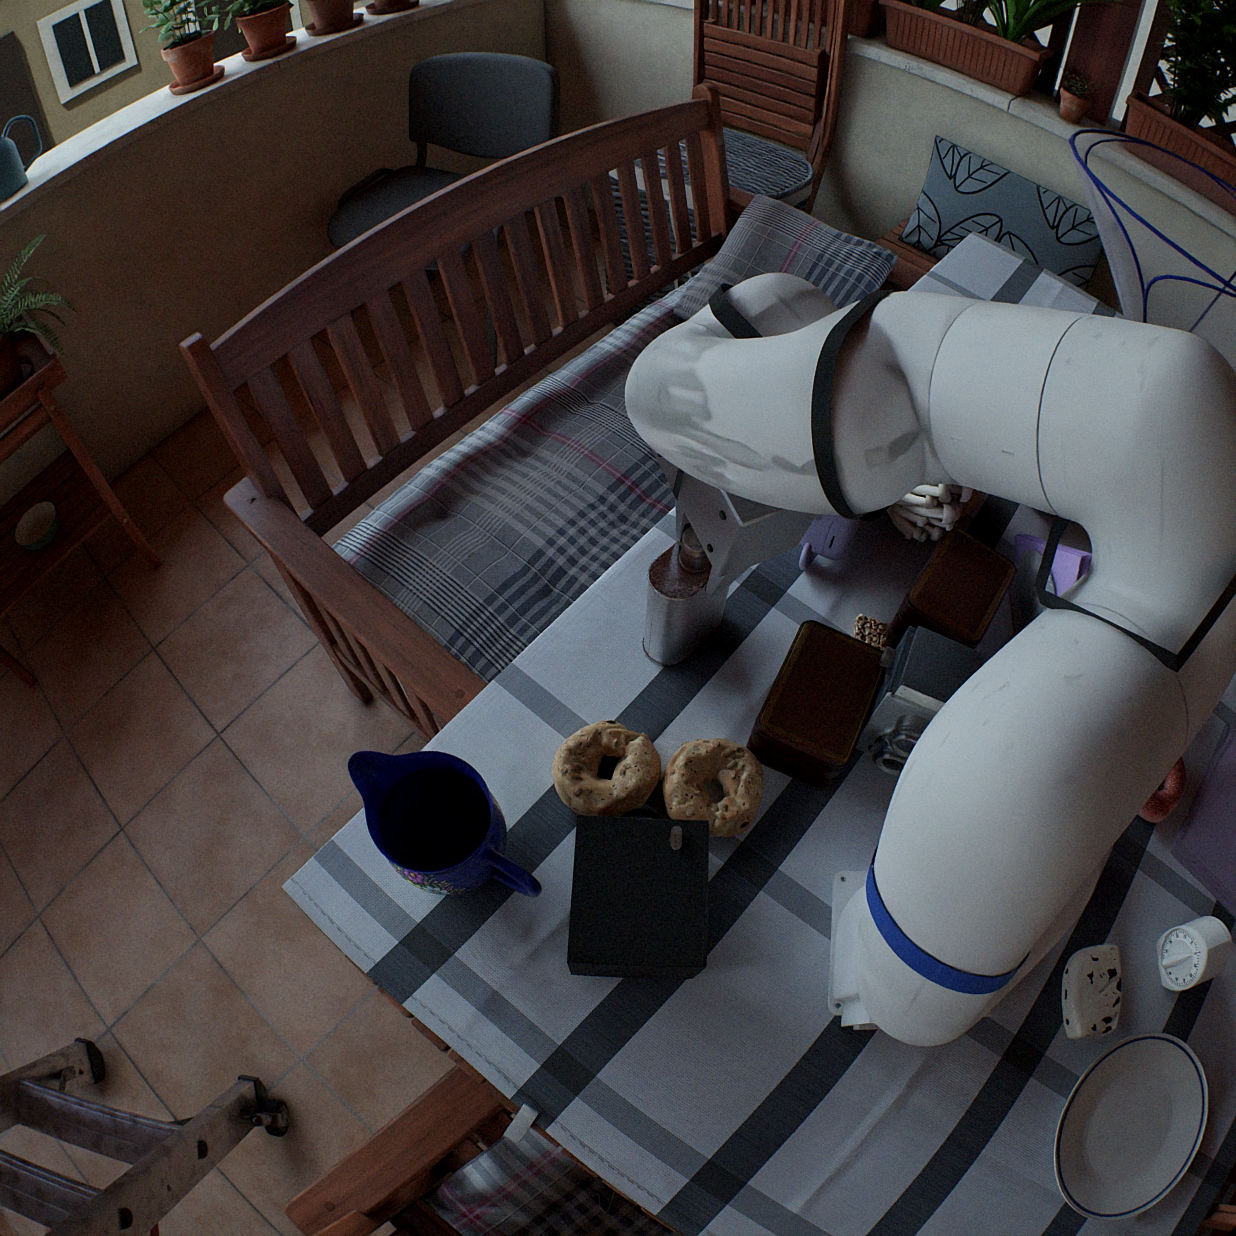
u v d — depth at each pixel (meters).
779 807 0.666
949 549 0.744
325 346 2.211
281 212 1.874
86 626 1.657
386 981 0.575
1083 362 0.212
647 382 0.360
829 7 1.484
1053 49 1.366
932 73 1.475
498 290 1.217
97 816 1.393
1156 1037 0.503
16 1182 0.559
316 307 0.974
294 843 1.397
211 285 1.840
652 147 1.301
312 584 0.966
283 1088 1.125
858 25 1.544
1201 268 0.647
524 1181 0.700
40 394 1.219
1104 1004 0.522
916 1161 0.482
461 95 1.792
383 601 0.953
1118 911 0.591
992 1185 0.459
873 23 1.544
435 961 0.587
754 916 0.612
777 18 1.630
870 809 0.663
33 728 1.496
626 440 1.314
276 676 1.598
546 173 1.157
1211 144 1.112
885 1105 0.514
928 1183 0.469
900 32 1.484
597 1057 0.546
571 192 1.225
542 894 0.623
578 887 0.536
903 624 0.739
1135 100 1.182
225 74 1.490
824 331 0.286
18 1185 0.557
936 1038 0.309
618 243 1.372
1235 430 0.182
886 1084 0.524
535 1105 0.522
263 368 0.956
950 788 0.216
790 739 0.633
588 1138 0.507
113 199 1.426
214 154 1.579
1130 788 0.196
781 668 0.672
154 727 1.518
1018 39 1.318
